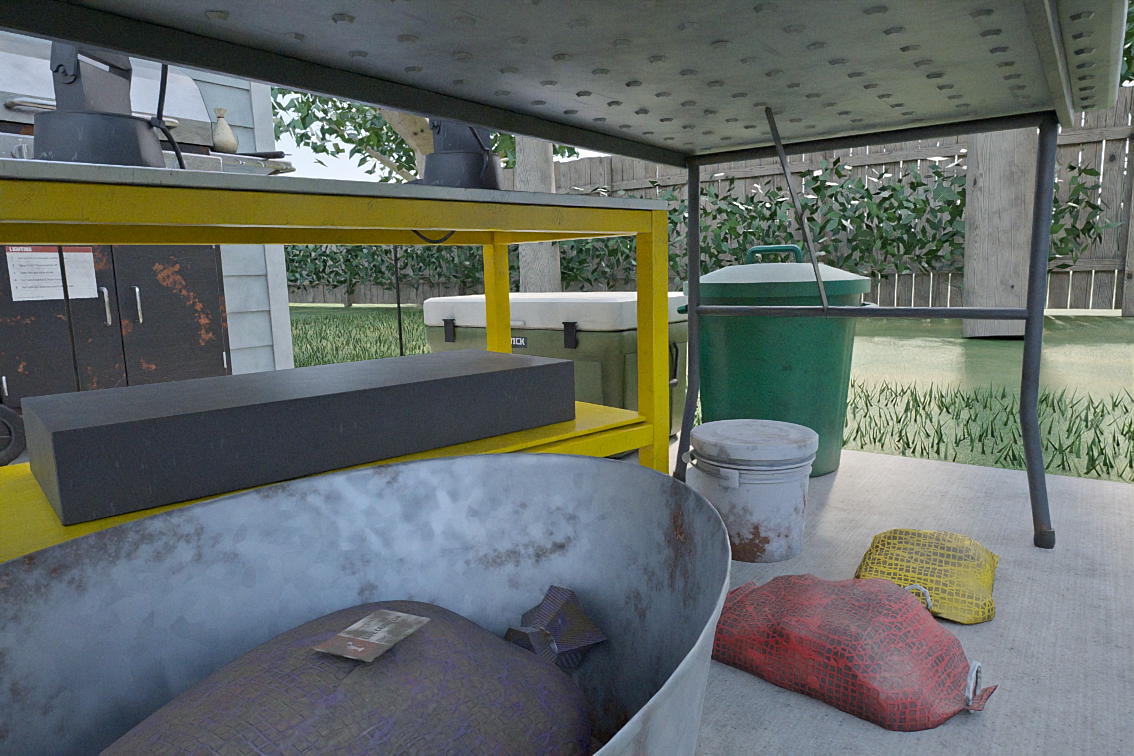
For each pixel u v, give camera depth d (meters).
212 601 0.630
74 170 0.654
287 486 0.687
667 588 0.647
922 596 0.966
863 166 6.663
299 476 0.907
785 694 0.795
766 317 1.508
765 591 0.901
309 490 0.697
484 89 0.903
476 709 0.487
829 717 0.753
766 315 1.404
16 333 1.894
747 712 0.765
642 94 0.952
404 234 1.364
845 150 6.726
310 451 0.913
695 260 1.471
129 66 0.891
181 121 2.198
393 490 0.739
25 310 1.907
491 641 0.591
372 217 0.850
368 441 0.965
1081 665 0.835
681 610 0.614
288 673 0.455
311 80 0.766
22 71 1.895
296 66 0.750
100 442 0.761
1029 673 0.822
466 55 0.753
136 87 2.124
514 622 0.761
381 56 0.755
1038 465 1.164
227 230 1.157
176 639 0.604
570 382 1.196
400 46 0.723
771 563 1.144
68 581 0.540
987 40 0.758
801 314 1.360
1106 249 5.692
